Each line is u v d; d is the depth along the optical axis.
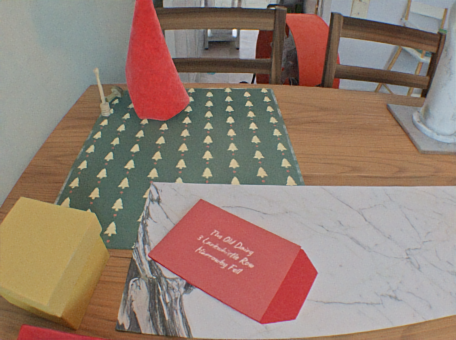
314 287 0.330
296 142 0.555
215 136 0.563
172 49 1.209
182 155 0.518
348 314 0.301
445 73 0.503
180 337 0.284
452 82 0.495
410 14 1.843
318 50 1.333
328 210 0.424
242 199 0.439
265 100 0.678
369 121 0.626
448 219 0.405
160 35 0.521
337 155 0.528
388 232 0.391
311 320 0.298
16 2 0.416
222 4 5.204
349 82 2.254
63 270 0.251
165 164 0.498
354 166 0.505
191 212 0.409
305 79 1.348
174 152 0.524
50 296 0.228
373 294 0.318
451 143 0.557
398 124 0.623
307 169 0.497
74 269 0.270
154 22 0.502
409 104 0.706
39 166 0.487
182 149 0.531
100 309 0.300
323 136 0.573
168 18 0.770
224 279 0.332
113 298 0.313
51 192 0.438
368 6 1.832
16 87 0.461
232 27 0.788
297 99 0.688
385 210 0.423
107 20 0.850
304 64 1.324
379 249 0.369
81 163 0.495
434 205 0.429
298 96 0.700
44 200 0.424
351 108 0.667
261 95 0.697
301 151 0.534
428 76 0.848
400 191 0.455
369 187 0.462
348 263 0.354
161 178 0.472
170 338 0.282
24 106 0.493
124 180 0.466
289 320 0.298
